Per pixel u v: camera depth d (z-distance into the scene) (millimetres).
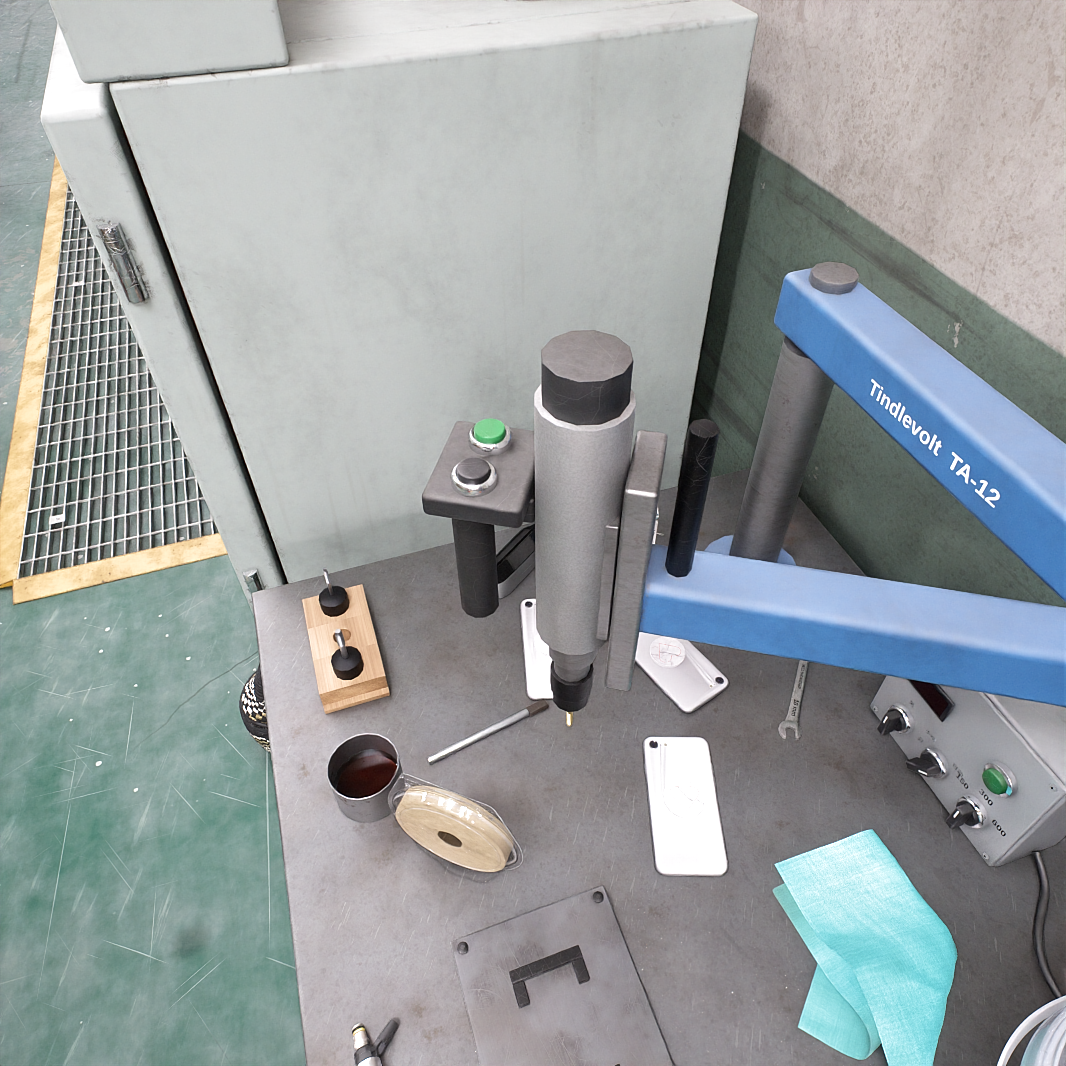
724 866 733
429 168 857
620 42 835
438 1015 660
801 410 765
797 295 704
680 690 863
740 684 877
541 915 701
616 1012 650
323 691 842
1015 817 690
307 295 909
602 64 844
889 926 697
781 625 530
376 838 761
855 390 660
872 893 721
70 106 737
